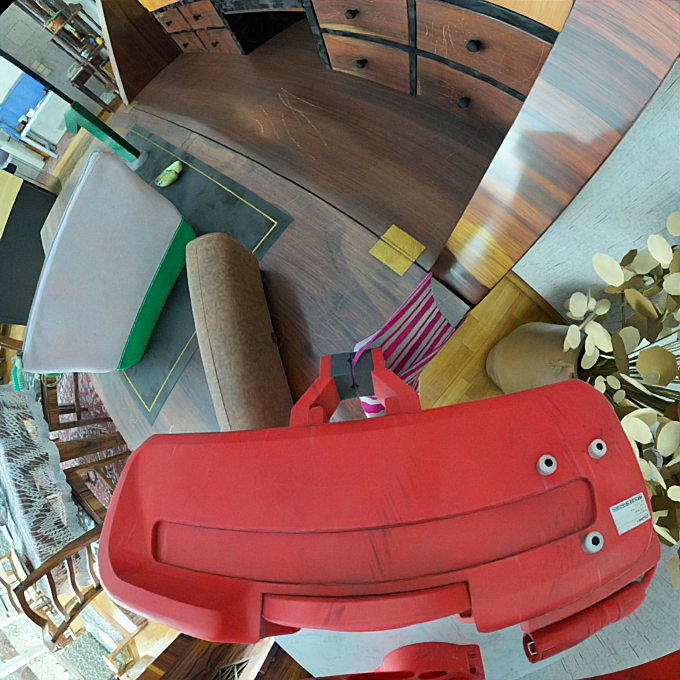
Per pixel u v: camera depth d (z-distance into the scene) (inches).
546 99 3.71
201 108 13.78
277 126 12.41
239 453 3.52
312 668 11.46
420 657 9.46
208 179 12.93
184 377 12.50
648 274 8.97
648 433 5.15
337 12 7.35
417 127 11.07
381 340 6.36
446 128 10.82
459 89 8.92
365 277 11.17
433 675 1.97
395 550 2.44
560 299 32.82
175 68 15.44
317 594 2.10
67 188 17.23
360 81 11.75
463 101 9.02
